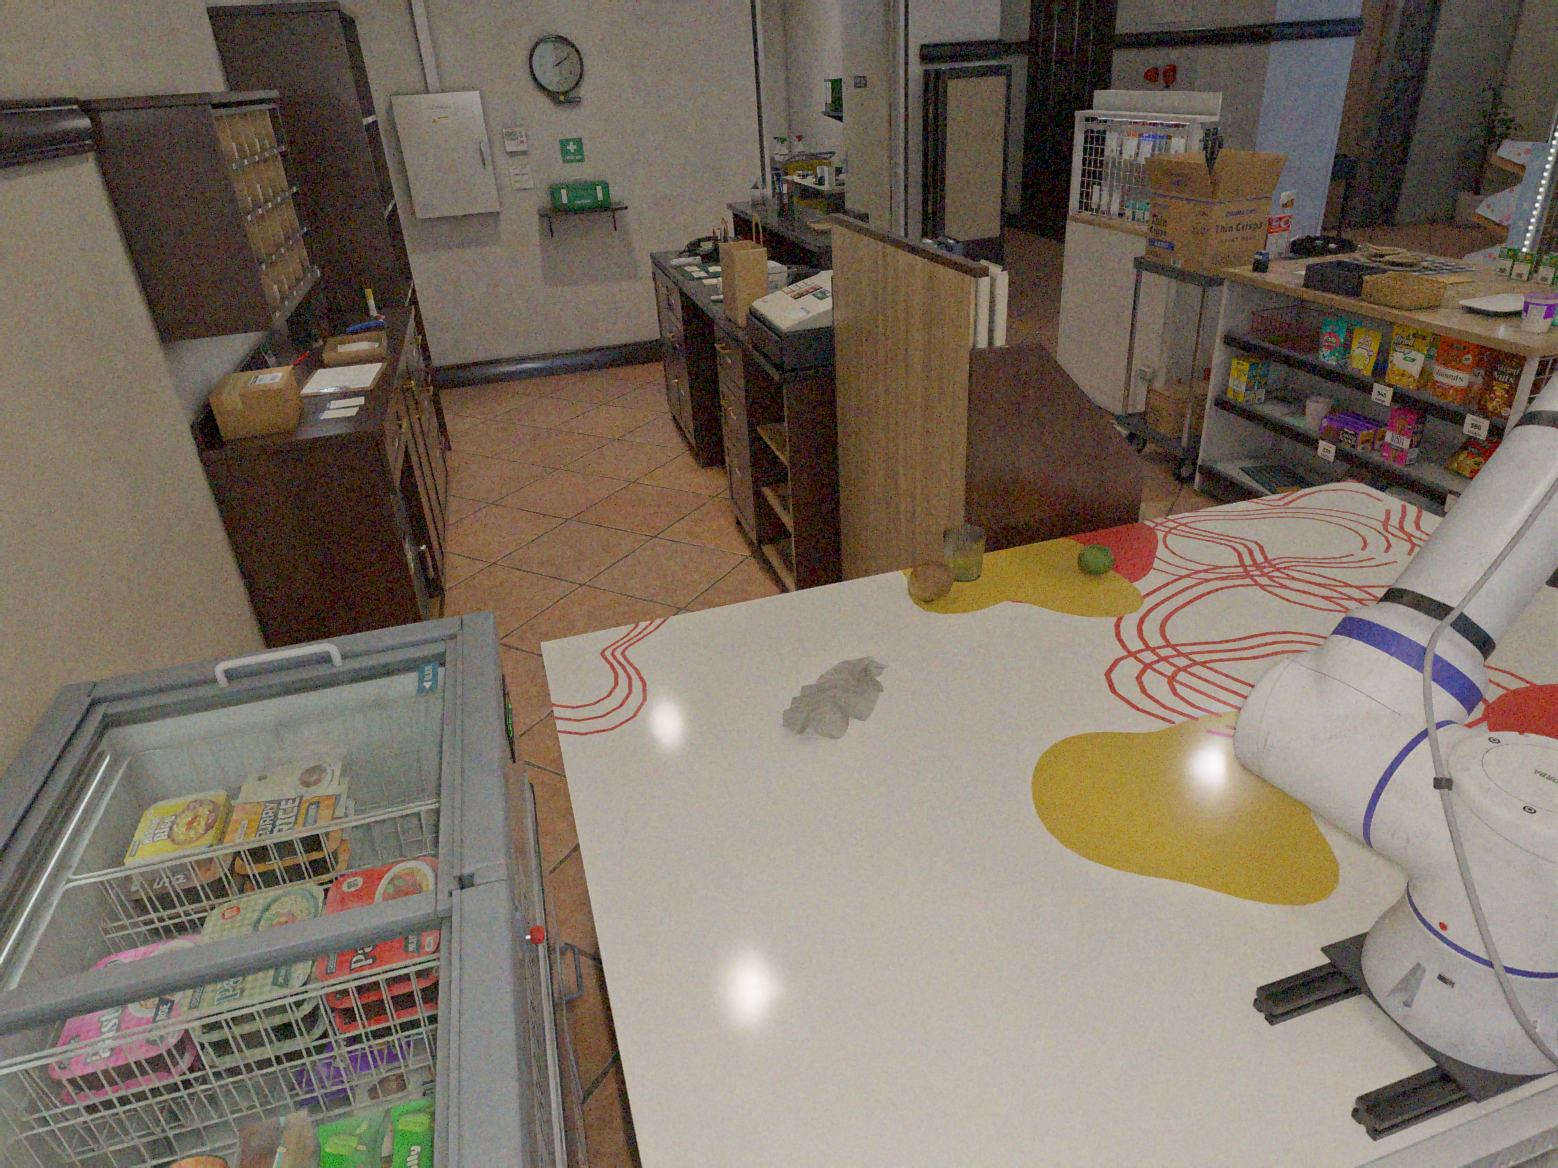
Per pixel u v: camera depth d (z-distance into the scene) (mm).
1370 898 1219
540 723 2894
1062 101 9066
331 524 2740
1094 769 1464
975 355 1966
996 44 6119
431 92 5383
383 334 3474
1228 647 1735
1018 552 2106
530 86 5540
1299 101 6865
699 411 4542
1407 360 3064
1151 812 1376
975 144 6050
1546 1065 961
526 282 5983
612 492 4454
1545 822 872
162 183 2301
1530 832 876
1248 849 1303
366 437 2656
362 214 3916
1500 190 9035
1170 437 4200
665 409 5497
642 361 6367
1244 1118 981
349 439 2646
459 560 3911
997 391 2015
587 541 4003
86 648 1781
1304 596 1876
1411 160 8929
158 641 2098
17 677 1544
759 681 1722
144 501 2160
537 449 5025
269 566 2743
